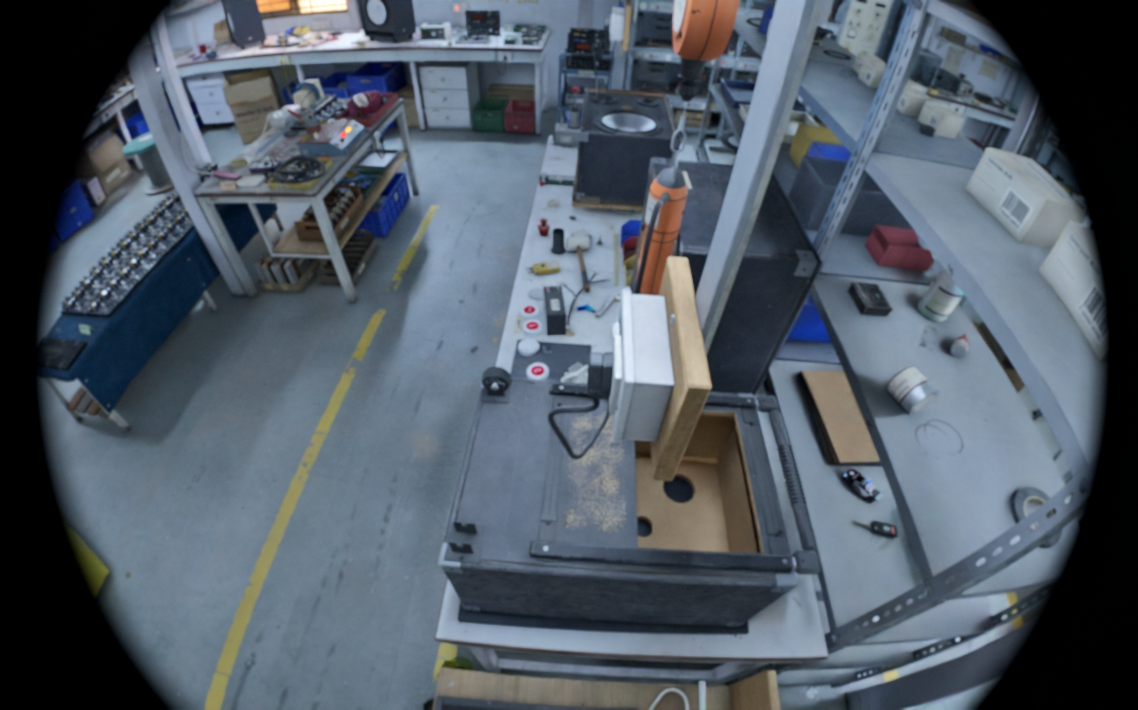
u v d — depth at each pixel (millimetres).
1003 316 599
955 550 714
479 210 3595
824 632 1242
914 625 939
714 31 355
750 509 941
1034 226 723
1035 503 769
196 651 1482
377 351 2549
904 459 839
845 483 1189
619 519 808
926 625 937
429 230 3382
